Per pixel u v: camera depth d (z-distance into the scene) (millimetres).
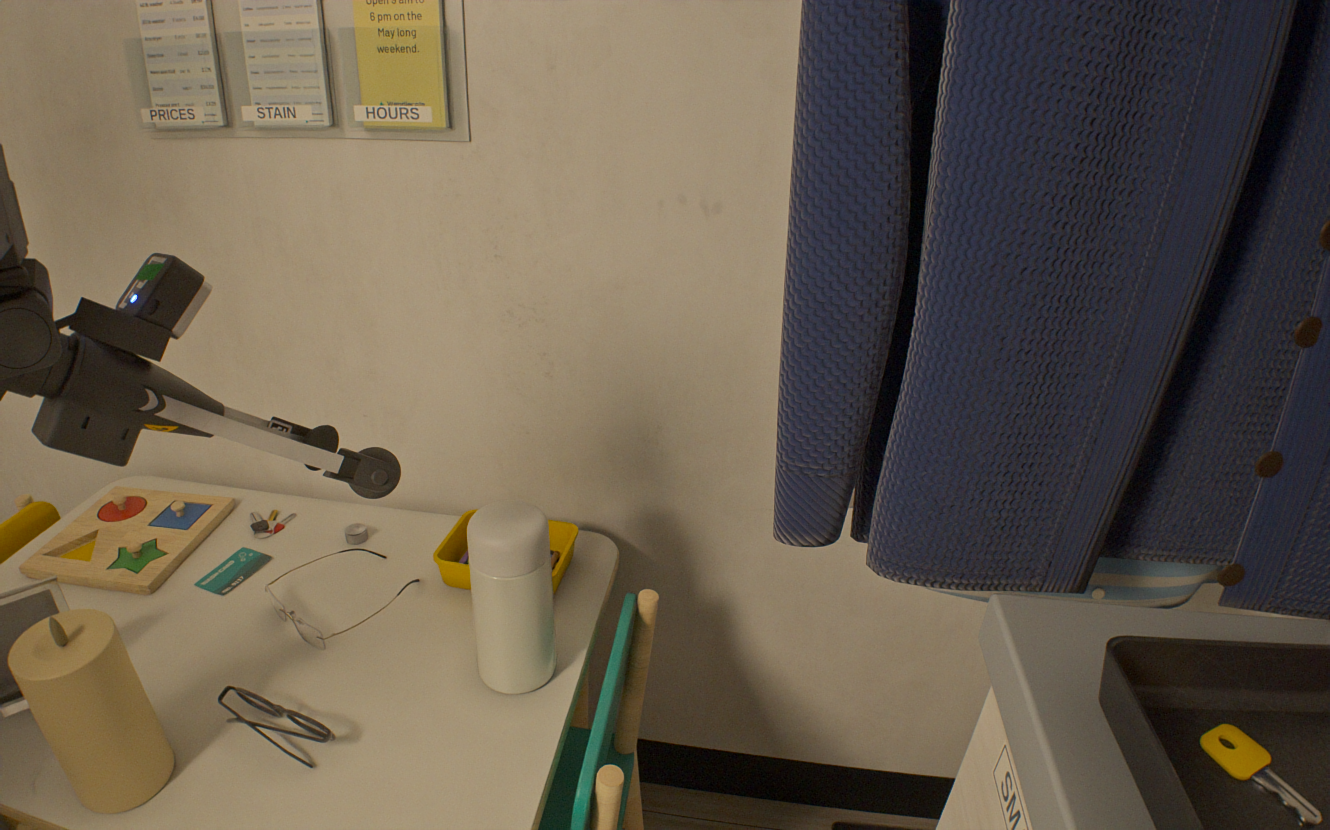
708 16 738
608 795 648
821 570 1022
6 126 901
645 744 1229
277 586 903
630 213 841
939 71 370
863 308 382
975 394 393
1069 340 383
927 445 411
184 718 715
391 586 913
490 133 824
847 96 338
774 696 1141
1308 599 425
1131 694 255
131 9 807
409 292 926
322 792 654
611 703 735
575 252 871
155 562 905
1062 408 401
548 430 986
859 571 1013
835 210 362
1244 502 449
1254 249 375
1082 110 327
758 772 1220
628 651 924
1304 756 255
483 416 991
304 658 800
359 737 712
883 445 450
